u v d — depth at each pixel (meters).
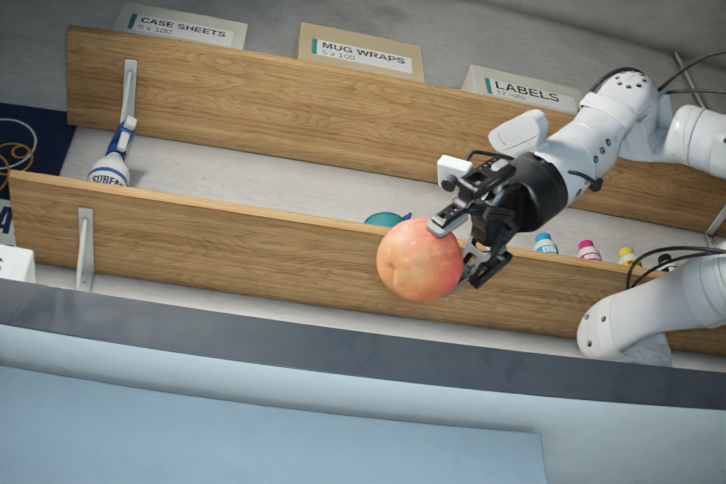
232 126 1.463
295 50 1.504
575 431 0.578
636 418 0.567
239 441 0.508
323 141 1.492
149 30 1.375
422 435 0.542
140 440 0.491
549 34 2.103
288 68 1.367
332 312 1.309
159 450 0.489
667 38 2.199
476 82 1.498
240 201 1.426
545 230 1.563
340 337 0.531
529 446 0.555
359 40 1.501
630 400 0.550
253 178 1.471
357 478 0.509
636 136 0.882
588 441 0.592
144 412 0.505
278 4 1.886
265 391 0.529
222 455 0.498
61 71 1.552
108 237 1.183
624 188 1.582
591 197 1.602
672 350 1.427
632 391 0.556
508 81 1.528
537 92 1.527
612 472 0.637
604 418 0.565
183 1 1.810
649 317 0.951
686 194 1.593
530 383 0.541
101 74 1.366
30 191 1.108
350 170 1.546
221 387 0.526
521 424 0.567
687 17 2.140
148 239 1.187
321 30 1.493
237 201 1.424
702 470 0.647
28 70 1.533
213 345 0.504
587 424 0.571
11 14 1.645
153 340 0.495
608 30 2.188
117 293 1.233
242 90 1.401
